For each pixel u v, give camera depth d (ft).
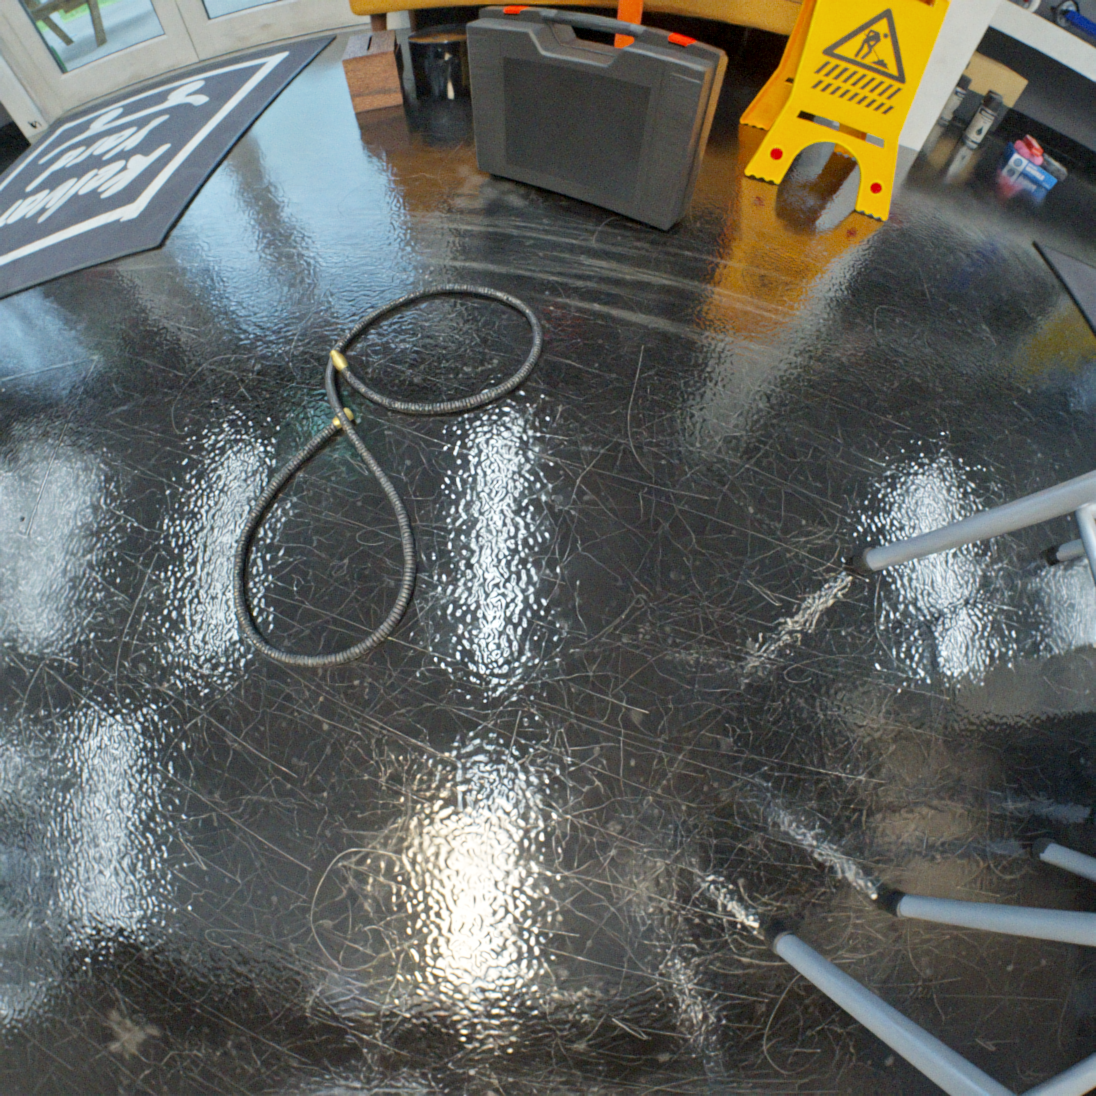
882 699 1.549
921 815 1.382
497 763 1.472
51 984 0.986
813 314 2.240
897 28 1.682
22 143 3.920
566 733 1.512
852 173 2.938
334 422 1.862
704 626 1.648
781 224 2.541
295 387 1.986
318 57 3.822
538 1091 1.036
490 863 1.351
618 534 1.765
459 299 2.184
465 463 1.857
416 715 1.519
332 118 3.055
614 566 1.721
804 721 1.526
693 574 1.716
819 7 1.745
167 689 1.497
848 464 1.908
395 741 1.485
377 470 1.788
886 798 1.414
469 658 1.594
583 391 1.992
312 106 3.194
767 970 1.202
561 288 2.222
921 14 1.565
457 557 1.720
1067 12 2.570
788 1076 1.028
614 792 1.444
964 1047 0.990
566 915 1.292
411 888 1.309
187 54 4.064
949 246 2.670
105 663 1.512
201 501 1.778
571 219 2.445
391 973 1.191
